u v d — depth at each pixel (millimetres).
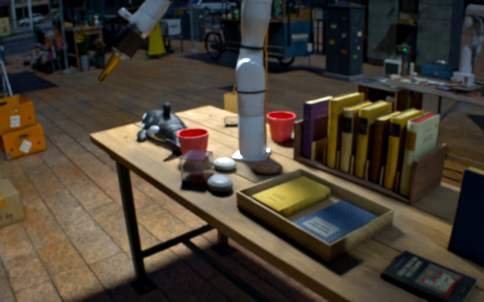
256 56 1357
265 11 1250
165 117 1623
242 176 1308
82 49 7959
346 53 6180
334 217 1017
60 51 8073
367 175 1216
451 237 865
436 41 6527
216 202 1149
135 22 1156
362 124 1175
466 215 822
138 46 1214
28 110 3633
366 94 3401
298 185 1147
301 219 1015
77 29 7991
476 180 786
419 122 1049
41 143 3747
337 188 1128
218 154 1485
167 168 1380
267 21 1276
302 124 1382
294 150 1401
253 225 1031
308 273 843
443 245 902
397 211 1064
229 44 7557
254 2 1234
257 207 1046
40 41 11048
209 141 1615
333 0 8543
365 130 1175
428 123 1070
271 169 1287
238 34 7283
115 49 1176
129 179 1737
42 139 3743
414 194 1078
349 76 6261
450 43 6390
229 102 2448
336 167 1314
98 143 1677
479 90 2509
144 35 1186
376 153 1164
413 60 6995
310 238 904
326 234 947
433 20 6450
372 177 1198
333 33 6262
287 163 1391
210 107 2087
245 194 1129
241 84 1321
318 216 1025
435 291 739
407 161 1080
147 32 1181
